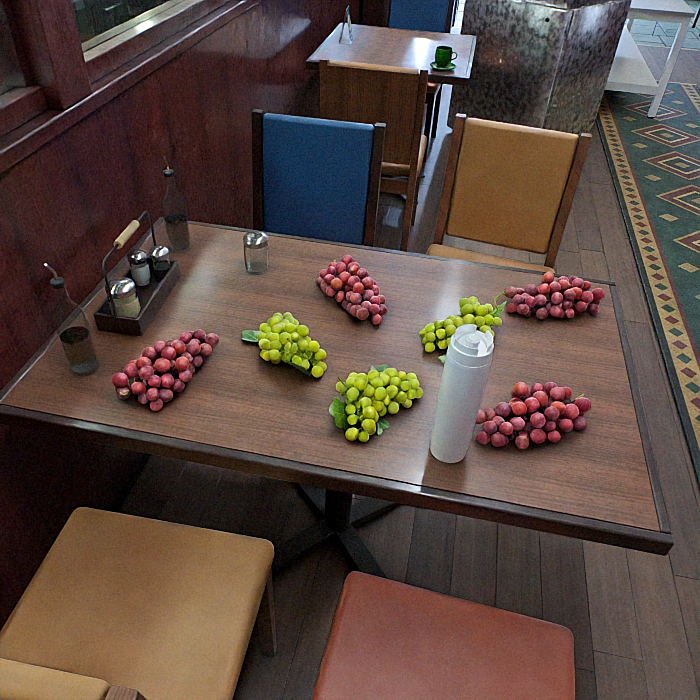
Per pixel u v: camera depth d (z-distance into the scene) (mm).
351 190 1978
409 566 1740
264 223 2100
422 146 2834
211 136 2121
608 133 4322
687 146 4196
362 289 1365
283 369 1239
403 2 3683
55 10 1236
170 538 1247
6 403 1139
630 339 2566
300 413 1149
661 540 972
